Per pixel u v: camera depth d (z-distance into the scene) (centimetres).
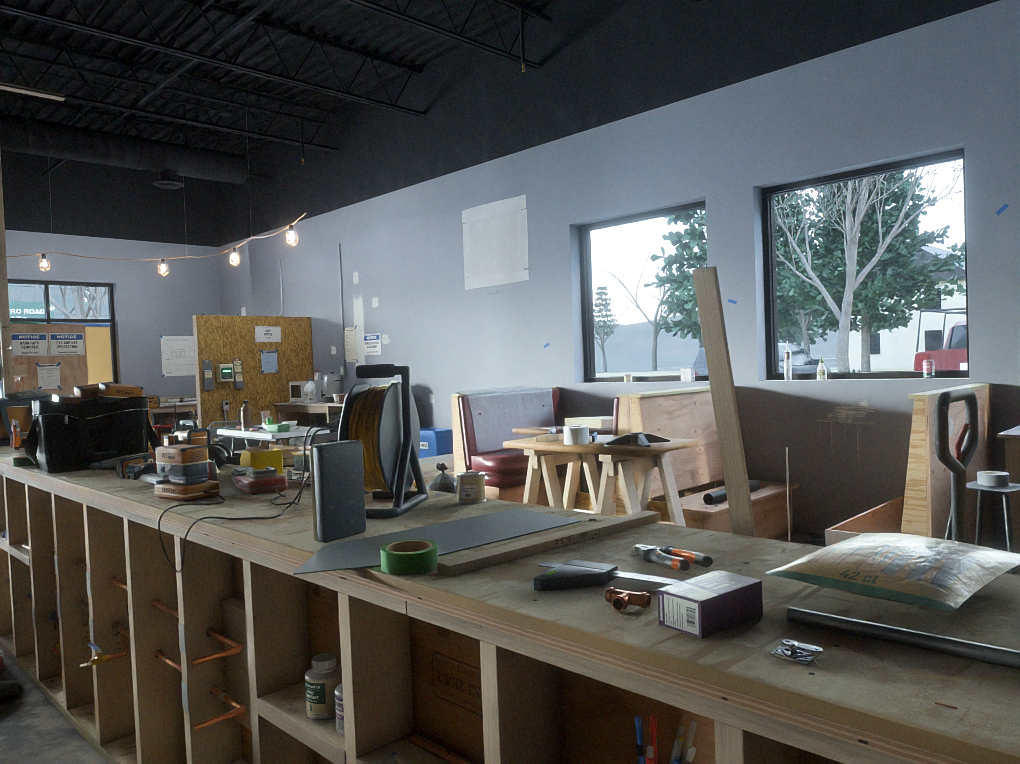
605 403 667.8
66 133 786.7
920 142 478.9
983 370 460.4
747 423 572.7
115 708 263.2
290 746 178.2
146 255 1125.2
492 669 114.9
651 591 113.2
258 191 1099.2
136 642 230.2
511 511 178.1
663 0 606.2
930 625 95.0
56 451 284.8
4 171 997.9
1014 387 449.4
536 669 120.4
